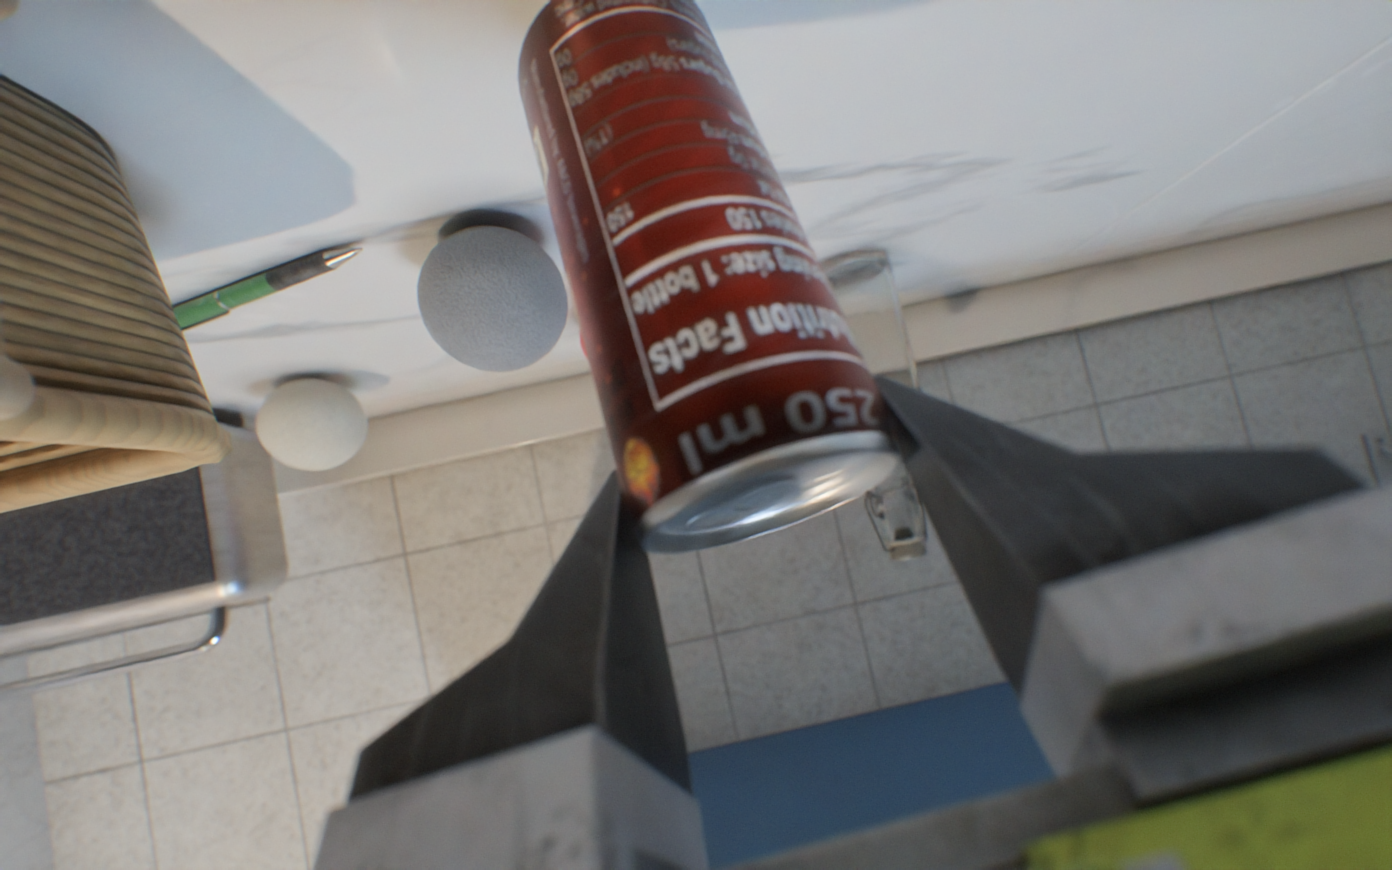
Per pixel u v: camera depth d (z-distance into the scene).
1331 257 0.619
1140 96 0.296
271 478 0.506
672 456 0.095
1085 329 0.632
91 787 0.595
